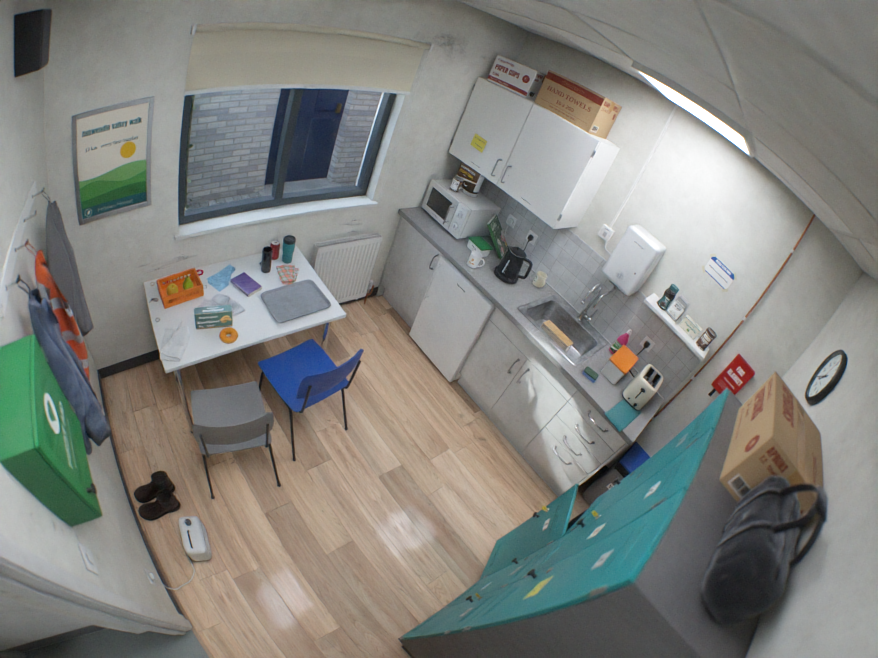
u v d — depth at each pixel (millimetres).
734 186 1742
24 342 574
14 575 275
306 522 2097
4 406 453
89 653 882
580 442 2429
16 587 275
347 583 1911
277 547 1922
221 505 1962
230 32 1297
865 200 416
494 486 2682
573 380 2318
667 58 825
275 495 2144
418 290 3223
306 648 1542
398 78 2134
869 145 233
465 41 2177
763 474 692
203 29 1164
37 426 492
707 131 1748
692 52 590
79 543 645
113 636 1055
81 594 481
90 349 1920
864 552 316
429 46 2016
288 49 1575
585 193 2386
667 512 702
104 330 1939
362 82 2015
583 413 2363
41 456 480
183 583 1527
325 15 1541
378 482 2445
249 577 1729
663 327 2370
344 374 2120
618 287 2384
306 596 1773
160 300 1925
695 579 570
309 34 1575
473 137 2686
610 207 2440
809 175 757
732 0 228
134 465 1863
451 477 2636
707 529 673
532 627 798
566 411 2459
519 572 1425
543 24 1542
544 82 2190
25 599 400
